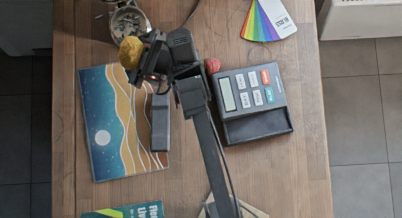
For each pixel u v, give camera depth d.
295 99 2.228
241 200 2.149
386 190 3.059
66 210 2.140
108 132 2.196
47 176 3.069
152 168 2.169
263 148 2.189
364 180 3.069
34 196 3.047
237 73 2.208
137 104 2.218
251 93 2.197
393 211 3.037
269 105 2.194
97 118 2.206
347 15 2.565
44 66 3.190
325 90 3.168
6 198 3.044
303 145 2.192
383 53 3.211
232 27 2.285
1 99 3.152
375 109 3.147
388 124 3.131
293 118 2.212
